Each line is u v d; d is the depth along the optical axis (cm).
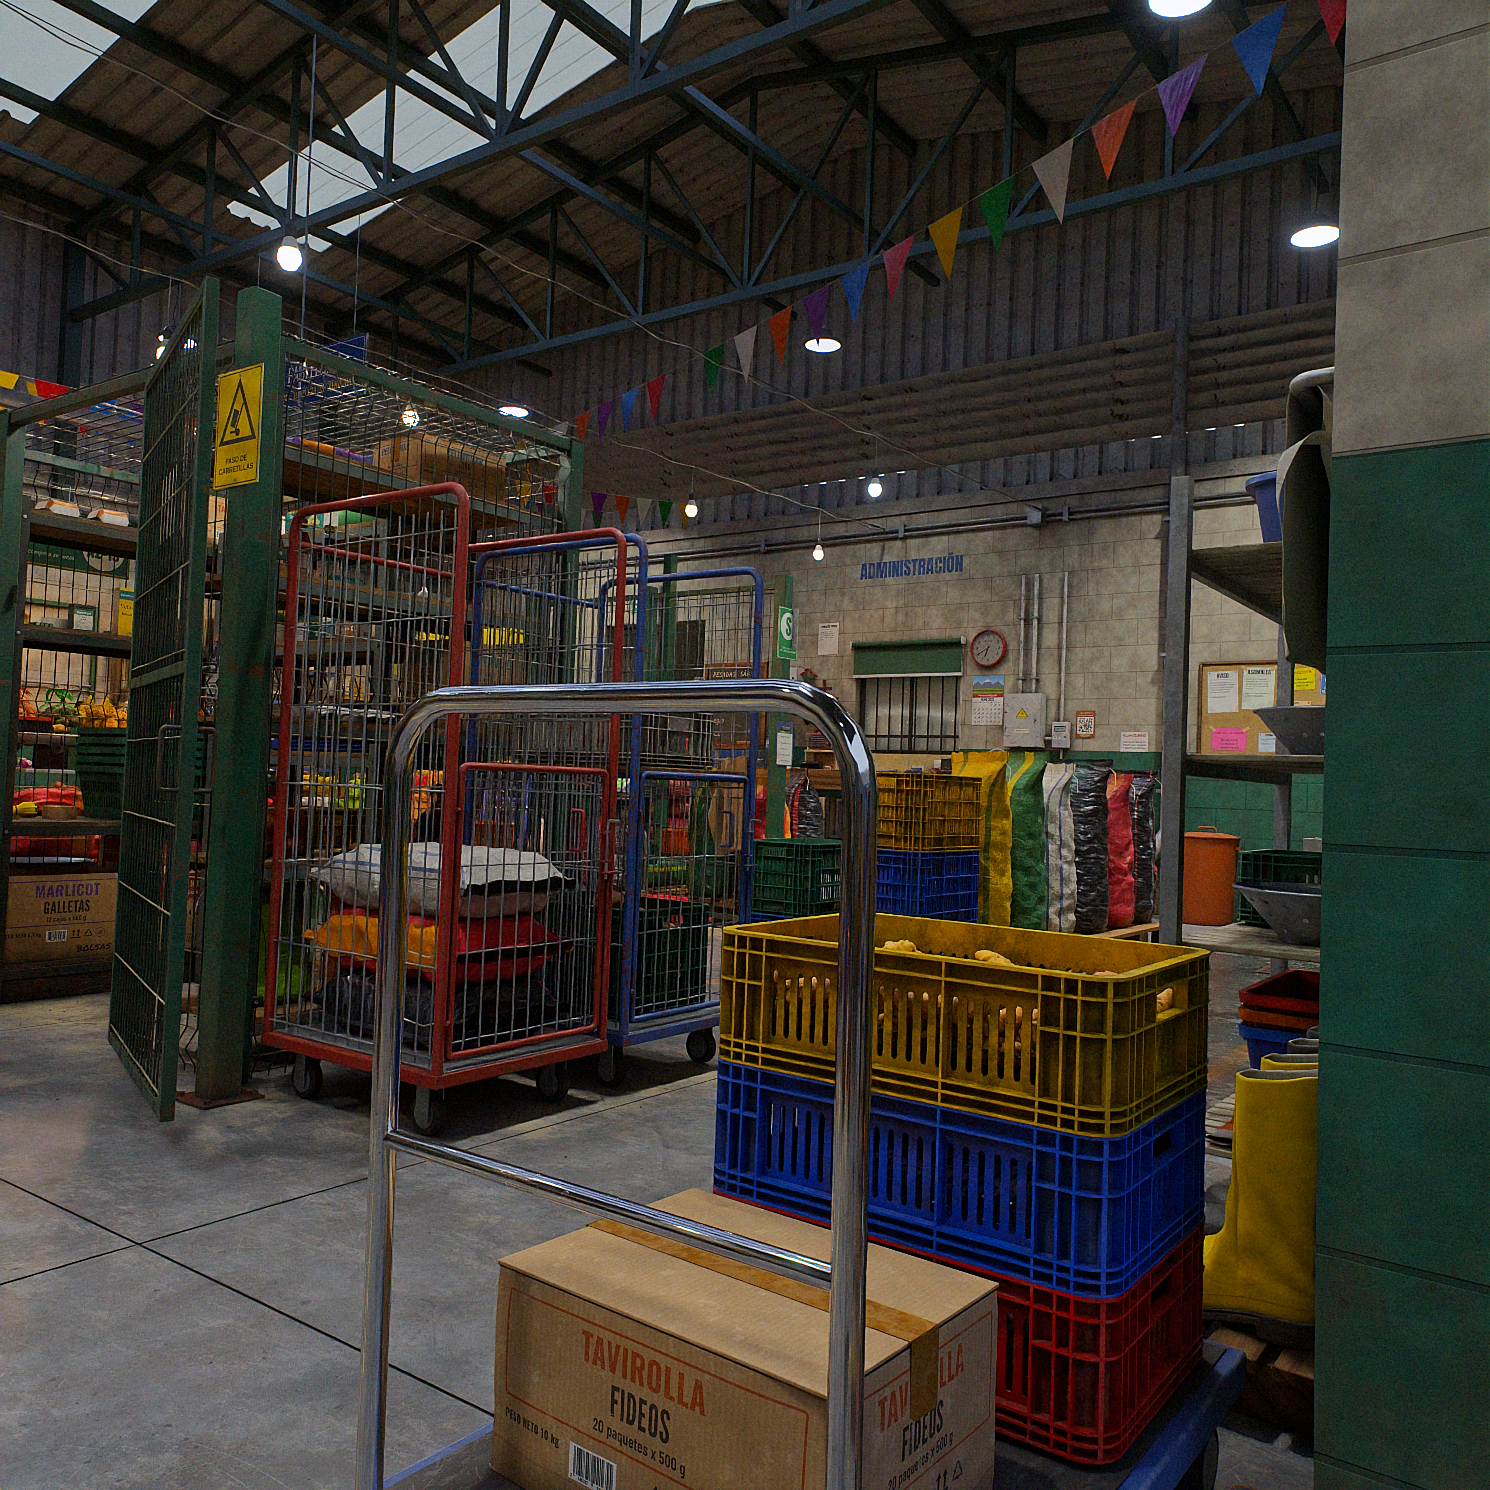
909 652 1027.1
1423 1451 116.7
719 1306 111.1
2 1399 162.1
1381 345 123.5
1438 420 120.1
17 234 1067.9
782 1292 114.4
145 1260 207.7
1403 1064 119.1
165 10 868.9
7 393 580.6
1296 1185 169.7
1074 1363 124.2
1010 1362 141.9
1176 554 247.1
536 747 348.1
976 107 985.4
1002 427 996.4
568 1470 112.5
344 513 437.5
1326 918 123.6
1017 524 977.2
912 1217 135.8
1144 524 916.9
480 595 365.4
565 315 1312.6
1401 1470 117.7
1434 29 122.3
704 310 996.7
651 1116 306.0
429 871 293.4
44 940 431.0
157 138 999.1
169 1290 196.3
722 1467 101.5
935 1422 108.6
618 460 1245.8
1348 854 122.8
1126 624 921.0
